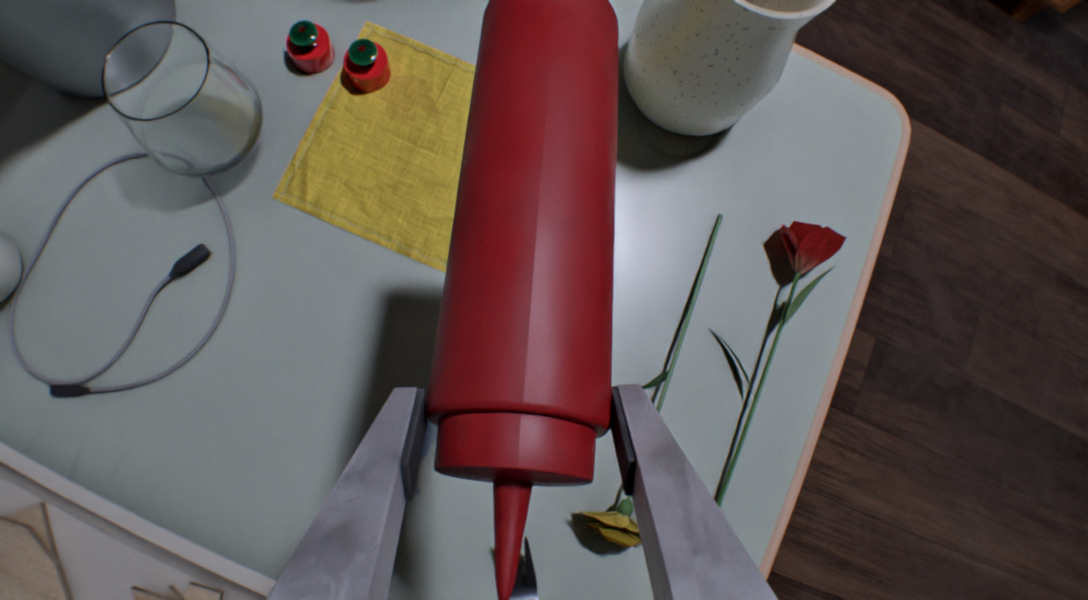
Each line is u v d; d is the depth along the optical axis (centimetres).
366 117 48.1
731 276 48.8
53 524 40.7
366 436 16.1
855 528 120.4
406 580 42.9
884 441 124.0
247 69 48.1
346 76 48.6
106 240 44.8
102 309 44.0
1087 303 134.4
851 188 51.1
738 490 46.0
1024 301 132.6
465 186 19.6
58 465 41.8
